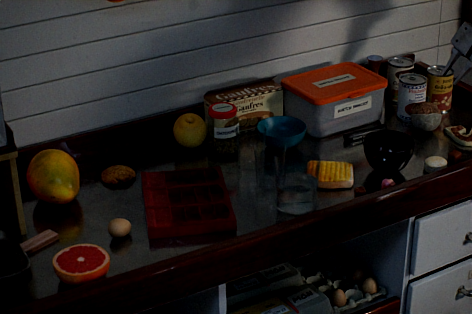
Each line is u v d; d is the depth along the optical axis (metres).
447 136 2.238
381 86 2.261
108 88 2.116
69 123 2.099
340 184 2.000
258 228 1.865
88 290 1.607
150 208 1.886
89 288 1.612
